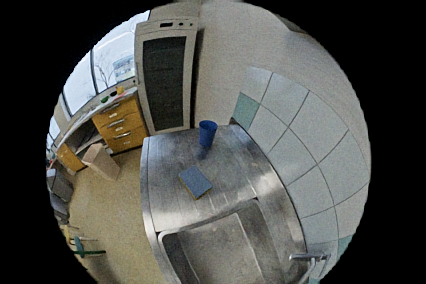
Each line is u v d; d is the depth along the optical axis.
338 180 0.064
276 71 0.154
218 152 0.394
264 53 0.137
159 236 0.186
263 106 0.277
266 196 0.299
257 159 0.379
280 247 0.175
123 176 0.907
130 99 0.590
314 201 0.140
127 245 0.457
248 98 0.329
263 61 0.168
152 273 0.342
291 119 0.191
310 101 0.106
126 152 1.124
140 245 0.518
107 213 0.569
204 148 0.396
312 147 0.146
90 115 0.344
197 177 0.278
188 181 0.267
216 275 0.210
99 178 0.765
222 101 0.535
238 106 0.408
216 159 0.371
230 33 0.155
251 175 0.346
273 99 0.223
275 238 0.201
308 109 0.123
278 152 0.275
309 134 0.147
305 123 0.149
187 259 0.255
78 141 0.453
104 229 0.426
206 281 0.183
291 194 0.235
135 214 0.702
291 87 0.140
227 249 0.303
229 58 0.300
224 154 0.392
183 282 0.108
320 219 0.100
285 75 0.135
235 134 0.485
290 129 0.207
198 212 0.250
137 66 0.361
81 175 0.610
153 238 0.177
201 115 0.992
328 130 0.083
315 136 0.129
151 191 0.261
